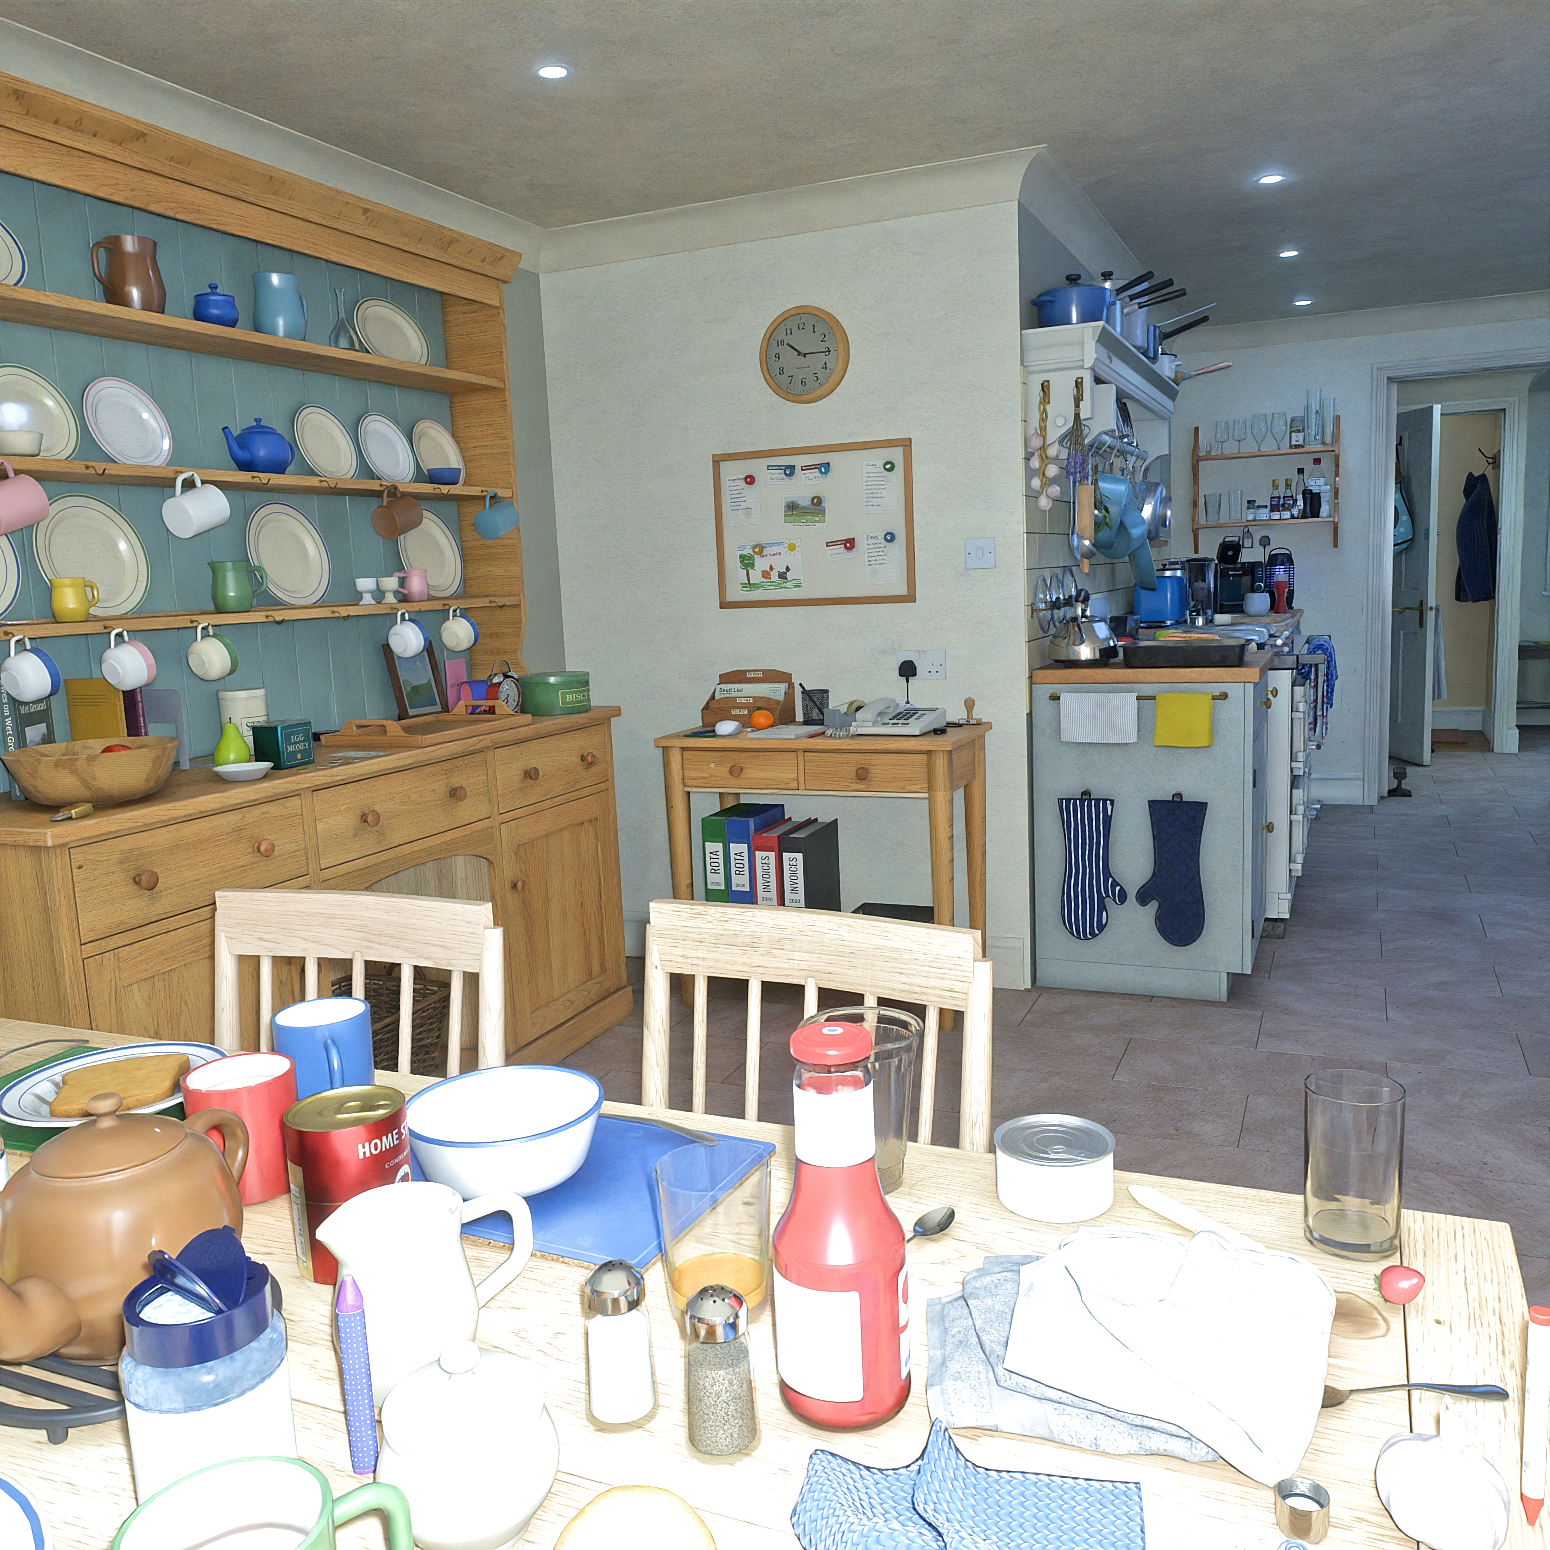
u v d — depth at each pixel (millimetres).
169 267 2799
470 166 3348
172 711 2696
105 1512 683
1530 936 4127
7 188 2461
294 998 2577
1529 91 3139
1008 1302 795
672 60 2720
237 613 2752
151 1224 767
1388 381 6136
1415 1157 2676
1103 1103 3012
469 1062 3198
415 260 3242
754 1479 686
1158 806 3602
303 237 2898
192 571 2870
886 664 3867
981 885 3771
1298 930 4306
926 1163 1040
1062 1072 3205
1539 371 7322
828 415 3821
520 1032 3276
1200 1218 909
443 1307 755
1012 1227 934
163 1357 621
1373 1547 620
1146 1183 991
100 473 2446
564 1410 751
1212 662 3548
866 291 3721
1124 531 4356
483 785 3118
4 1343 719
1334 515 6092
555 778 3399
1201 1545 626
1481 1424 703
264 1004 1580
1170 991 3709
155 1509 549
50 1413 739
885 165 3497
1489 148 3583
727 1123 1133
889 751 3473
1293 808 4192
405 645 3159
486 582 3716
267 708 3076
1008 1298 799
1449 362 5922
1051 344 3582
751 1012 1392
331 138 3094
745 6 2476
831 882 3880
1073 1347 695
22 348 2495
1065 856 3739
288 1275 913
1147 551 4748
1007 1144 970
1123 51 2780
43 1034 1450
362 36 2532
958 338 3639
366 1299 744
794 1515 643
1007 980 3850
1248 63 2880
